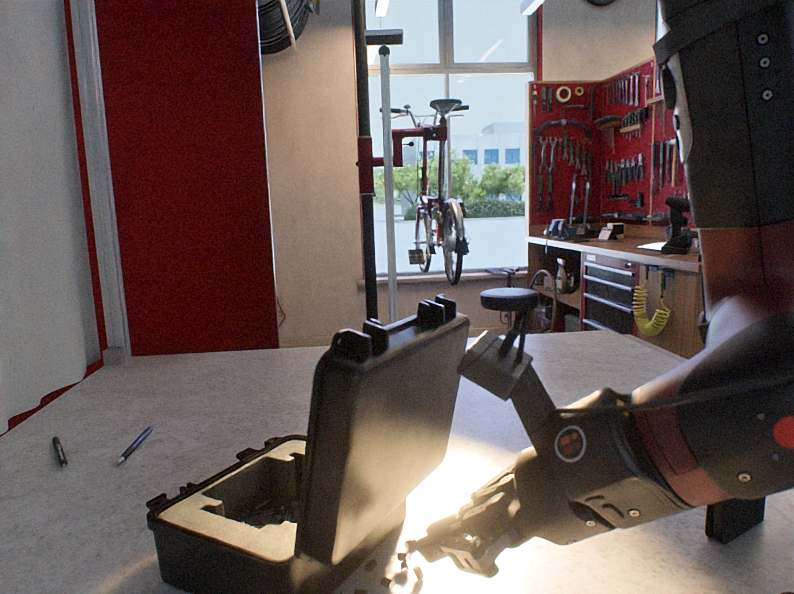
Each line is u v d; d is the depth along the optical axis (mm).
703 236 448
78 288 1316
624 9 4554
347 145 4555
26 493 732
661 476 351
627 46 4604
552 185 4579
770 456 311
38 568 572
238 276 1793
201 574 508
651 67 3778
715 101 395
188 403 1065
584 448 356
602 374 1147
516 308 3453
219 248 1774
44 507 695
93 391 1157
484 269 4913
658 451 348
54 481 764
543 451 416
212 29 1669
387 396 440
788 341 316
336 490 413
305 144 4528
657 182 3790
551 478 399
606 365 1207
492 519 436
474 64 4632
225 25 1670
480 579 536
